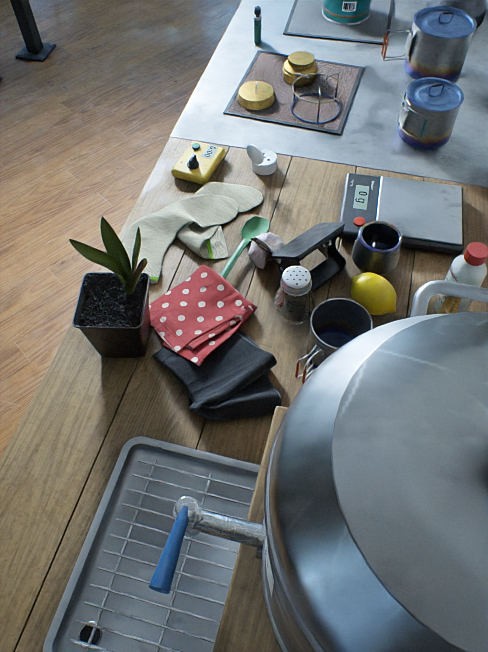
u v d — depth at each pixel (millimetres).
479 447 214
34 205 2168
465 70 1157
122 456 676
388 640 203
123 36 2851
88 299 731
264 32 1253
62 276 1965
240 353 759
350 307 740
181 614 595
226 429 717
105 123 2449
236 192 953
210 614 595
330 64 1172
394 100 1103
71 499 670
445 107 959
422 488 207
